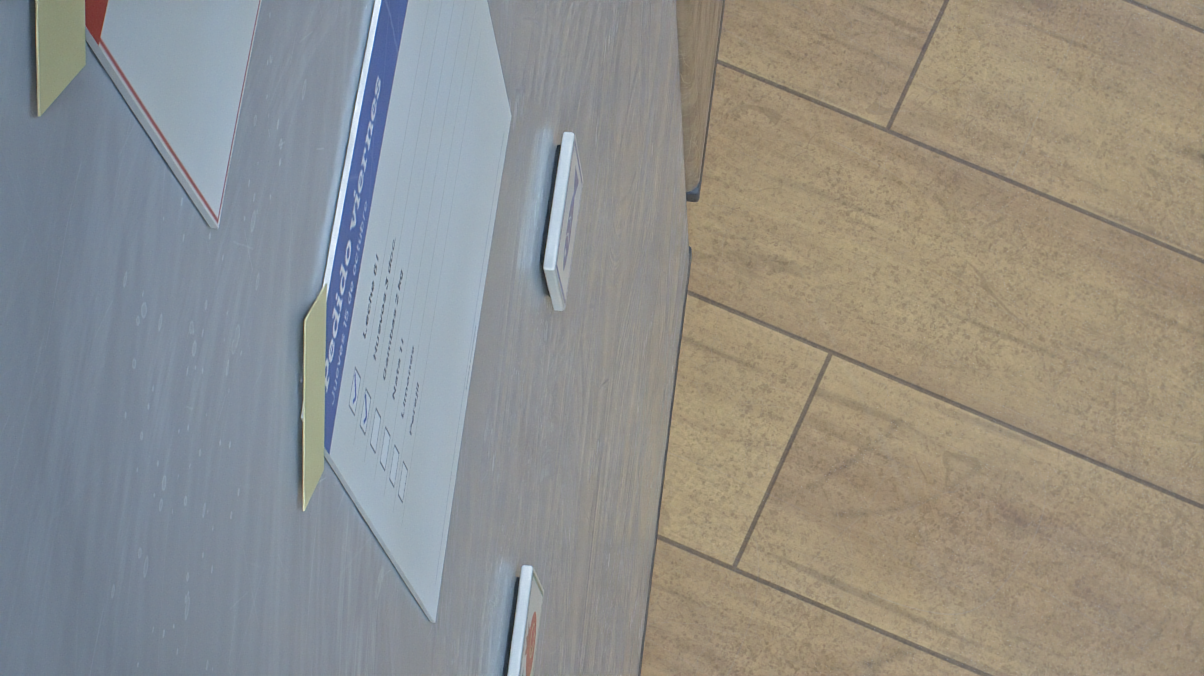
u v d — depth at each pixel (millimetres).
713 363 1892
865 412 1887
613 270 1130
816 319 1906
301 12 414
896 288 1916
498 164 681
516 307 774
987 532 1867
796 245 1921
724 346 1896
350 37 460
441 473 636
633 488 1440
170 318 350
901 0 1983
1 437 277
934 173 1944
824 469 1873
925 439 1884
